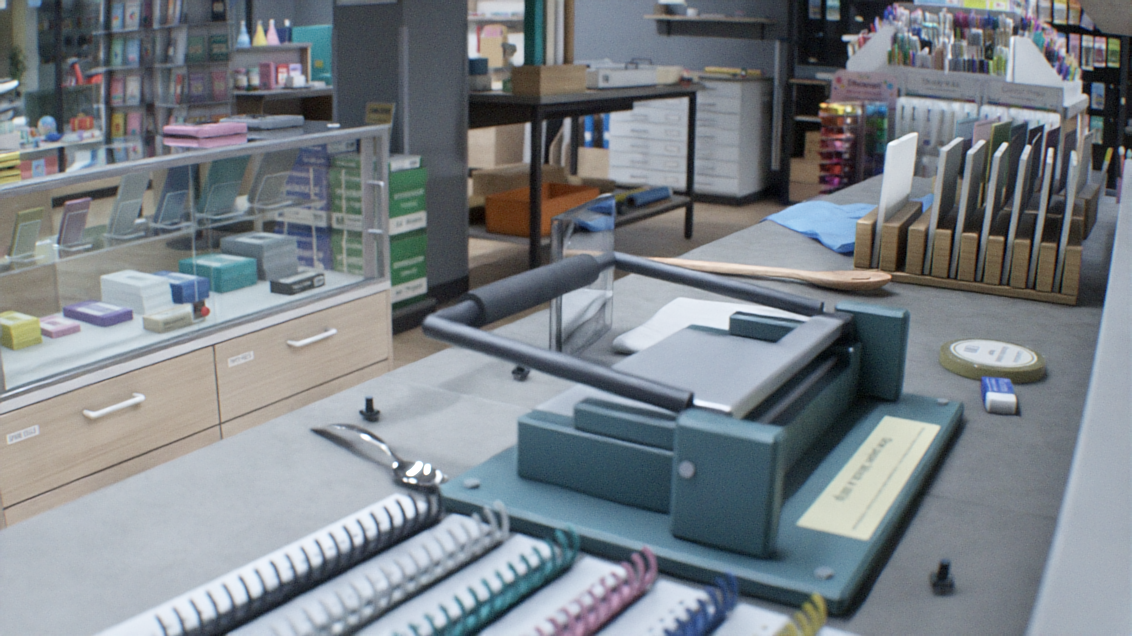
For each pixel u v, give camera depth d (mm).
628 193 5918
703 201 7538
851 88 4033
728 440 530
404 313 4260
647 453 587
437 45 4437
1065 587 296
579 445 610
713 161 7354
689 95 5948
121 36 5938
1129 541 322
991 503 624
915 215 1322
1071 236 1170
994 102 3673
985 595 514
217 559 554
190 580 529
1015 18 3801
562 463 619
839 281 1147
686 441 543
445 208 4666
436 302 4434
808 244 1424
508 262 5565
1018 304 1119
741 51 7806
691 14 7799
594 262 807
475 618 456
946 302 1123
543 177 5700
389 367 2740
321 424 757
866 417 738
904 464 653
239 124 2409
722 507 540
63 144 7417
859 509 591
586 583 506
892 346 758
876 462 657
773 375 630
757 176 7607
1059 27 6399
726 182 7337
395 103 4334
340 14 4392
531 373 877
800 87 7502
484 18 8690
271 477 664
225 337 2232
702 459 540
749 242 1429
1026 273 1134
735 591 468
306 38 6986
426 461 696
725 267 1224
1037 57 3783
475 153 8471
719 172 7349
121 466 2021
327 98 6878
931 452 673
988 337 989
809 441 676
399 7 4220
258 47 6449
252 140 2828
